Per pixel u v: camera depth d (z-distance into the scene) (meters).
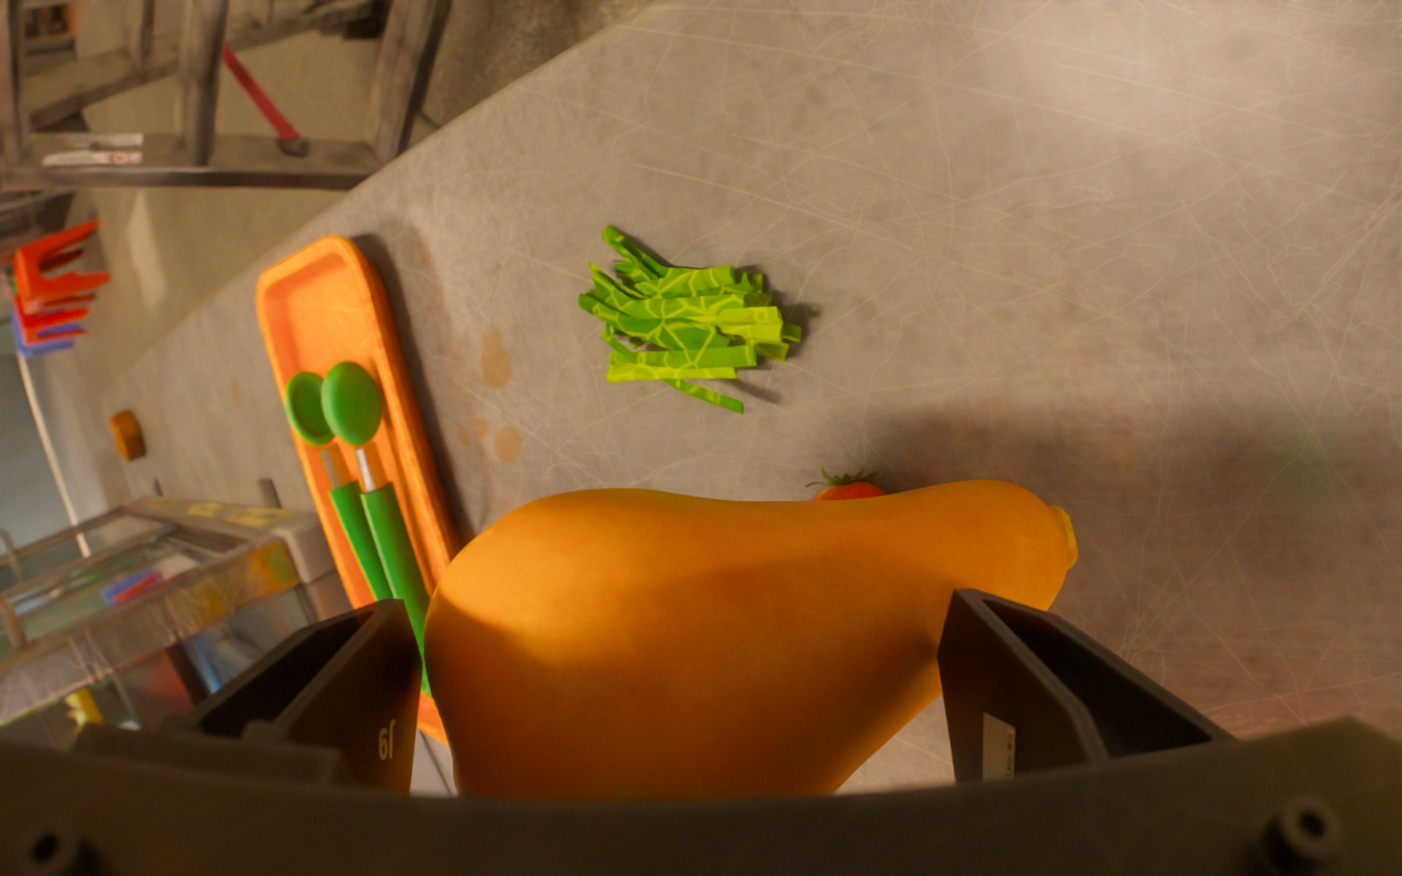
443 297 0.301
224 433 0.562
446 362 0.314
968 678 0.107
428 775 0.483
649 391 0.245
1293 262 0.124
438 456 0.343
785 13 0.174
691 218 0.213
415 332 0.322
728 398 0.205
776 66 0.181
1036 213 0.155
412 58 0.889
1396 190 0.107
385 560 0.363
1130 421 0.156
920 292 0.178
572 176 0.236
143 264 3.056
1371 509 0.126
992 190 0.159
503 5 1.164
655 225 0.222
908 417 0.191
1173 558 0.158
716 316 0.196
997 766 0.094
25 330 4.170
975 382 0.177
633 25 0.203
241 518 0.521
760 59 0.182
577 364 0.262
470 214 0.273
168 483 0.788
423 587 0.379
